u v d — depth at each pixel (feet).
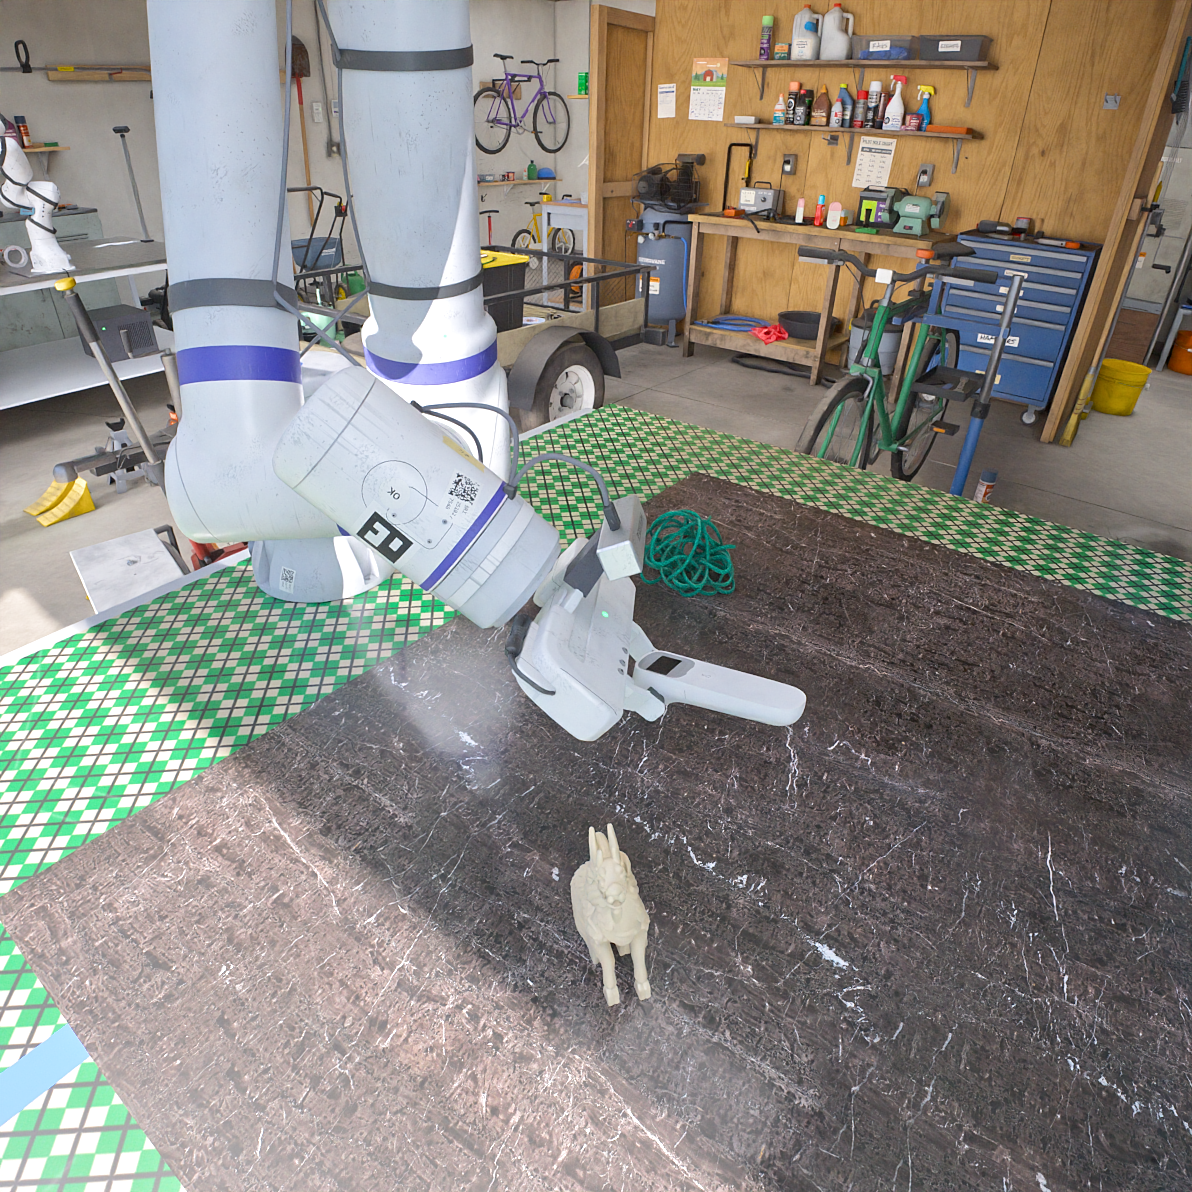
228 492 1.914
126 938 1.823
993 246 12.240
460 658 2.847
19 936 1.808
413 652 2.872
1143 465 11.914
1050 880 2.032
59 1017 1.645
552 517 3.876
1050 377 12.898
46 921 1.849
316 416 1.538
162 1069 1.562
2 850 2.031
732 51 14.794
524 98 25.254
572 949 1.849
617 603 1.994
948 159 13.342
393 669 2.781
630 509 1.770
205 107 1.737
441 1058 1.614
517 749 2.443
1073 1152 1.450
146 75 16.146
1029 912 1.946
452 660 2.836
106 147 16.181
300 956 1.808
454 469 1.649
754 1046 1.650
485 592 1.693
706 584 3.241
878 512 4.019
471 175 2.413
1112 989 1.755
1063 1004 1.726
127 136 16.433
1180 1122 1.489
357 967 1.790
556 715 1.632
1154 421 13.930
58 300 15.466
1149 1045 1.635
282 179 1.794
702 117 15.779
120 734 2.450
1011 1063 1.611
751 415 13.321
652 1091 1.566
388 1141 1.467
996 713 2.635
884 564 3.531
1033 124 12.299
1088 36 11.285
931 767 2.405
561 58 25.495
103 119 15.916
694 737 2.509
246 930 1.861
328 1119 1.497
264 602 3.149
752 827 2.188
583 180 27.133
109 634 2.927
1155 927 1.900
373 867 2.039
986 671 2.842
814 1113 1.529
